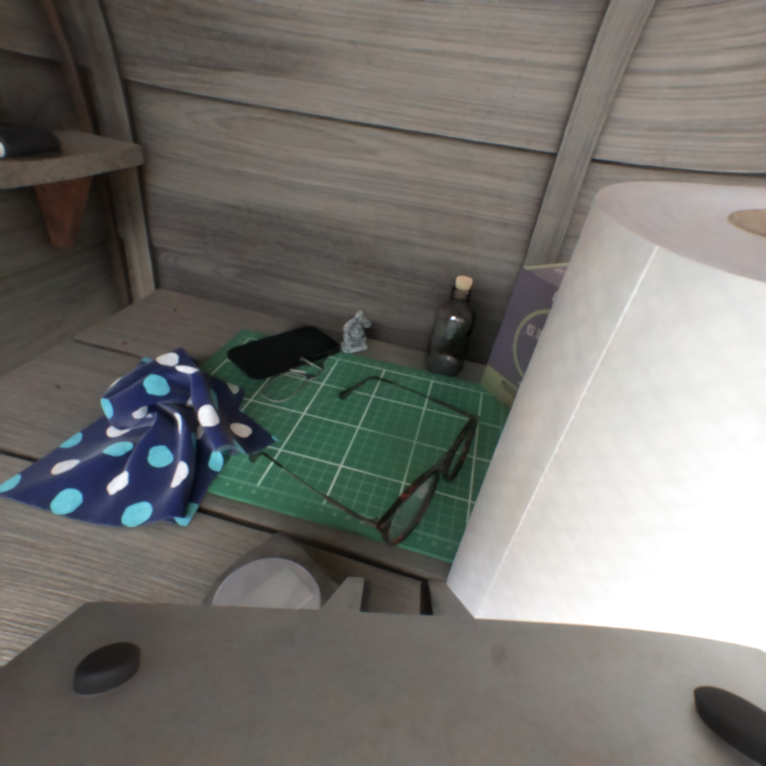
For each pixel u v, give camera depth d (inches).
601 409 6.08
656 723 2.04
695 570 6.12
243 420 15.83
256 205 20.92
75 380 16.94
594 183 17.29
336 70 17.44
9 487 12.87
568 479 6.77
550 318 7.30
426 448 15.80
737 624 6.49
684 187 7.63
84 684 2.09
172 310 21.84
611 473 6.19
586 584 7.09
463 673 2.24
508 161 17.64
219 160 20.40
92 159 17.59
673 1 14.76
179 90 19.21
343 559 12.20
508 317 17.34
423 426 16.74
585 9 15.12
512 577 8.27
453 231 19.29
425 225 19.46
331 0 16.55
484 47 16.04
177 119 20.05
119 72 19.43
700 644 2.60
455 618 2.71
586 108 15.87
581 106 15.88
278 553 10.54
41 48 18.92
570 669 2.30
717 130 15.68
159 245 23.16
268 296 23.26
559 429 6.75
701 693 2.13
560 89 16.05
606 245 5.83
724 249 5.22
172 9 18.02
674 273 5.02
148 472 13.42
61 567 11.27
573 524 6.89
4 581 10.96
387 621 2.66
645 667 2.36
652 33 15.05
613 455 6.09
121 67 19.43
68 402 15.95
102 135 21.26
